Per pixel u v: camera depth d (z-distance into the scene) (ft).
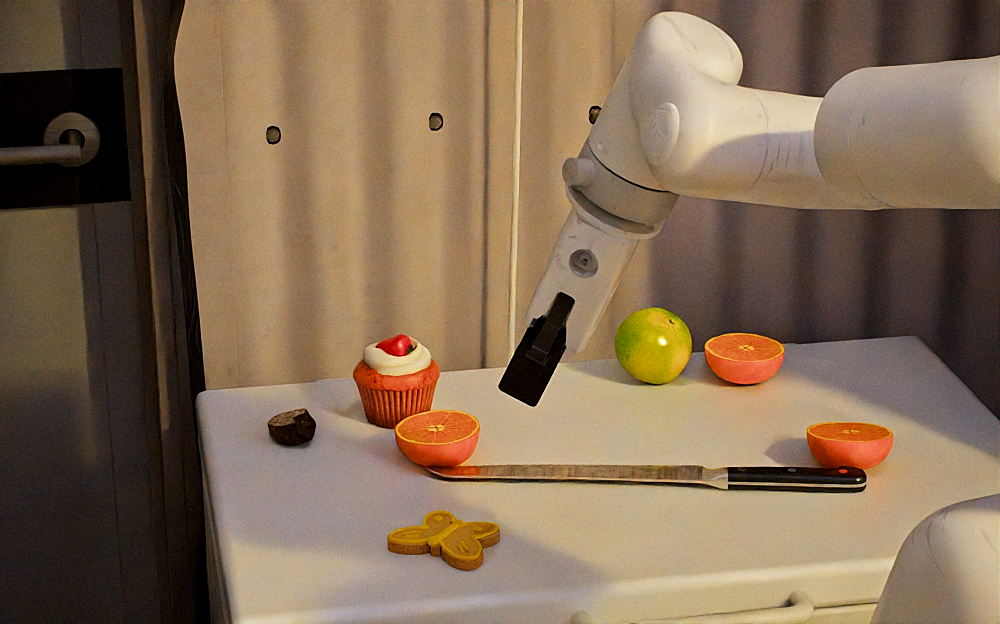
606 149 5.280
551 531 6.100
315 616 5.704
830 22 7.343
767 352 6.965
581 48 7.210
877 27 7.319
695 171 4.944
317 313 7.326
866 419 6.752
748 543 6.022
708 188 4.998
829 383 7.005
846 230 7.568
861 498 6.263
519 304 7.491
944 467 6.440
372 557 5.973
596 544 6.027
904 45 7.413
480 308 7.414
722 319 7.582
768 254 7.553
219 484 6.397
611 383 7.025
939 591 4.322
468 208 7.302
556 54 7.168
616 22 7.195
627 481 6.380
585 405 6.872
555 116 7.237
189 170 7.081
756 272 7.589
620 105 5.237
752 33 7.310
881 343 7.300
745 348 6.995
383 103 7.139
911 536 4.434
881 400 6.881
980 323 7.786
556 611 5.806
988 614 4.263
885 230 7.607
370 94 7.147
